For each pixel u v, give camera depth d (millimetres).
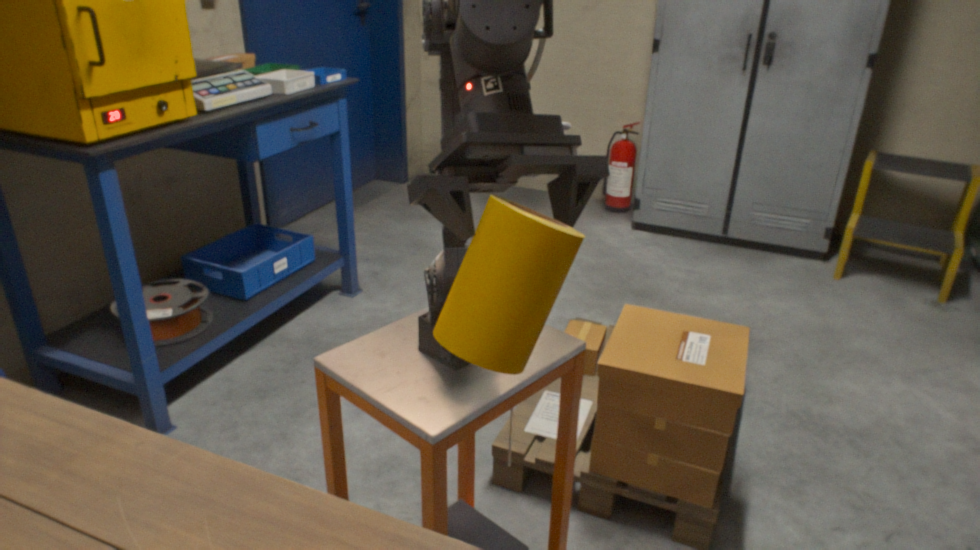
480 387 1104
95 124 1699
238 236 2823
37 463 682
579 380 1264
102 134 1721
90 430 729
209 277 2560
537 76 4053
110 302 2555
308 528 613
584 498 1840
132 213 2570
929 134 3382
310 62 3619
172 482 662
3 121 1779
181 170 2744
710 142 3370
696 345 1735
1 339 2204
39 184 2223
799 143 3212
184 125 1930
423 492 1056
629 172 3885
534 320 511
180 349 2220
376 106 4240
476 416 1056
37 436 719
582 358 1246
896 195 3544
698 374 1617
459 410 1048
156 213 2671
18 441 711
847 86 3045
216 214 2964
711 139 3362
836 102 3086
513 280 495
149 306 2266
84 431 728
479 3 486
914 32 3247
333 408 1204
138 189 2574
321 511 632
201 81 2132
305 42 3553
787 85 3138
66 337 2273
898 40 3284
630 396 1665
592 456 1784
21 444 707
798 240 3378
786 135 3221
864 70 2992
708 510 1696
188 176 2783
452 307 519
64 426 734
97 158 1737
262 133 2275
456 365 1141
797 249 3444
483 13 485
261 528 612
